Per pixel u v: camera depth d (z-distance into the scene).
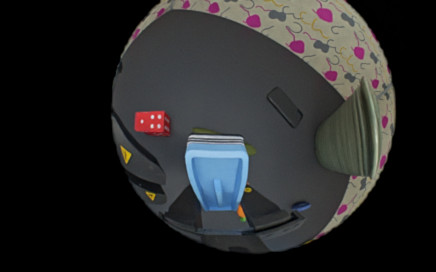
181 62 0.338
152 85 0.272
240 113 0.351
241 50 0.450
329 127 0.342
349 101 0.275
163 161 0.221
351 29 0.275
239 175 0.096
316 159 0.389
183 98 0.304
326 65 0.550
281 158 0.344
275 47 0.542
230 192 0.122
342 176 0.416
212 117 0.317
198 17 0.460
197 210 0.080
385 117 0.304
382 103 0.363
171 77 0.308
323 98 0.536
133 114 0.213
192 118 0.296
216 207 0.139
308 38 0.474
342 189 0.388
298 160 0.361
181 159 0.246
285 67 0.505
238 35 0.485
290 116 0.397
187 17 0.437
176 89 0.303
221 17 0.514
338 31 0.344
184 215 0.059
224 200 0.131
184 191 0.101
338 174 0.409
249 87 0.395
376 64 0.288
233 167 0.101
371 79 0.398
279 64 0.497
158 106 0.265
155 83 0.279
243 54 0.444
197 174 0.094
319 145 0.375
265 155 0.331
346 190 0.395
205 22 0.457
